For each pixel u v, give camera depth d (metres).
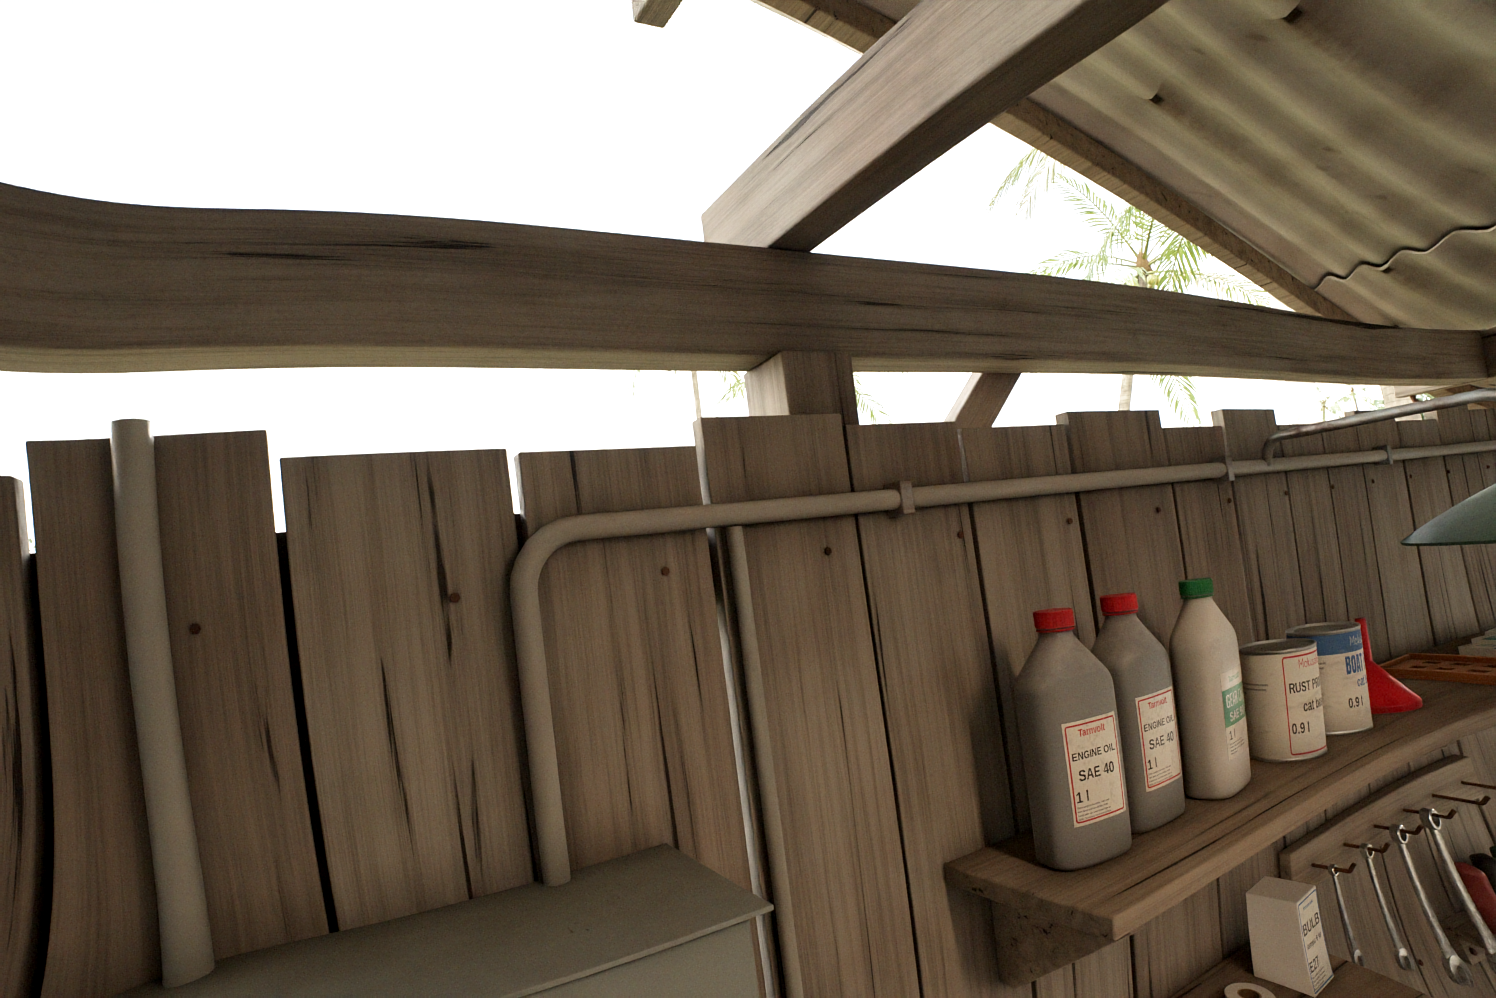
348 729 0.587
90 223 0.575
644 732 0.695
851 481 0.836
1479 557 1.612
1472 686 1.173
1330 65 1.273
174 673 0.536
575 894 0.599
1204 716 0.881
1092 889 0.714
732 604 0.749
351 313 0.662
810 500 0.775
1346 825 1.213
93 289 0.572
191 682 0.540
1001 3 0.568
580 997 0.481
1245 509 1.177
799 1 1.195
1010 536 0.933
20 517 0.508
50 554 0.507
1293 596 1.226
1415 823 1.317
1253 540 1.180
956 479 0.902
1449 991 1.308
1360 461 1.354
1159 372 1.247
